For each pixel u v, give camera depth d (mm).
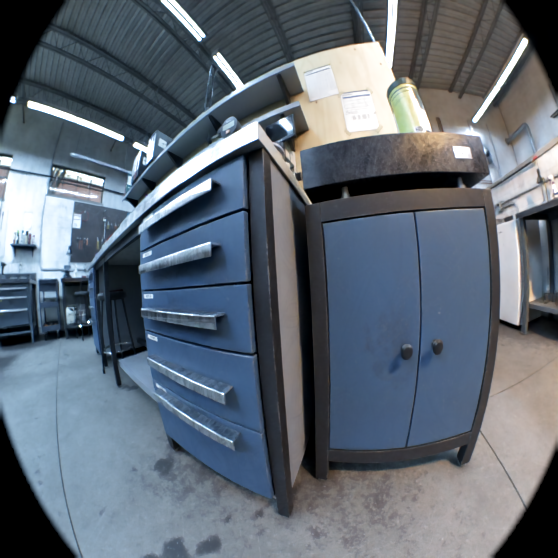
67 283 1858
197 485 420
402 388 380
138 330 1526
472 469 216
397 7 875
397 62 2206
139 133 3236
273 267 367
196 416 399
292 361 451
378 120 839
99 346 1068
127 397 807
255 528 304
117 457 379
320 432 463
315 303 472
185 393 437
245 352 347
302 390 523
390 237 400
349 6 1437
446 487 235
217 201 373
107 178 2848
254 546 249
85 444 320
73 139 1683
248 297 345
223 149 351
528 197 598
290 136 823
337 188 462
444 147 307
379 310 412
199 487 414
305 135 1017
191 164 394
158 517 248
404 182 405
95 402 618
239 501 391
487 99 1270
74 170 1923
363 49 827
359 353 430
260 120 881
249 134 325
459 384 306
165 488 362
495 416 301
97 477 234
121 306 1355
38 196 1051
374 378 412
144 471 390
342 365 447
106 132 1873
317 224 468
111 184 2987
